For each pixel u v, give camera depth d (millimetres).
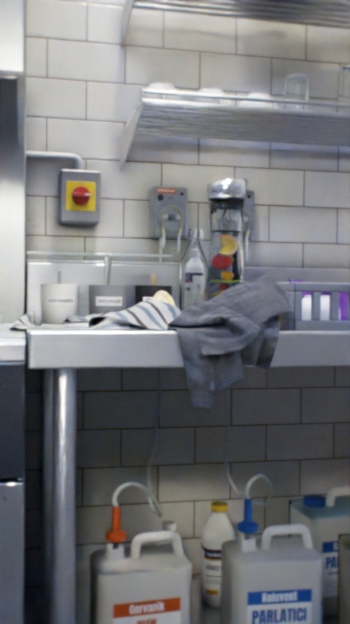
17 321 1463
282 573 1368
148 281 1823
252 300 1219
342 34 1945
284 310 1207
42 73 1780
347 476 1973
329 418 1958
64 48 1790
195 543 1885
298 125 1704
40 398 1794
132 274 1814
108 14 1811
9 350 1102
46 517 1732
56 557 1145
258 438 1917
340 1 1755
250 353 1150
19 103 1292
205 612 1665
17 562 1110
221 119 1638
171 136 1851
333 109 1944
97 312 1682
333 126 1693
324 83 1937
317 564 1380
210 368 1139
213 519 1712
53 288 1653
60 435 1140
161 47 1841
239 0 1740
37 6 1774
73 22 1793
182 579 1332
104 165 1816
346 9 1796
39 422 1794
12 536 1108
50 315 1657
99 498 1830
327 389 1956
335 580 1649
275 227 1915
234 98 1552
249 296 1229
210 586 1690
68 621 1149
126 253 1832
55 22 1784
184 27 1853
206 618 1634
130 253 1834
